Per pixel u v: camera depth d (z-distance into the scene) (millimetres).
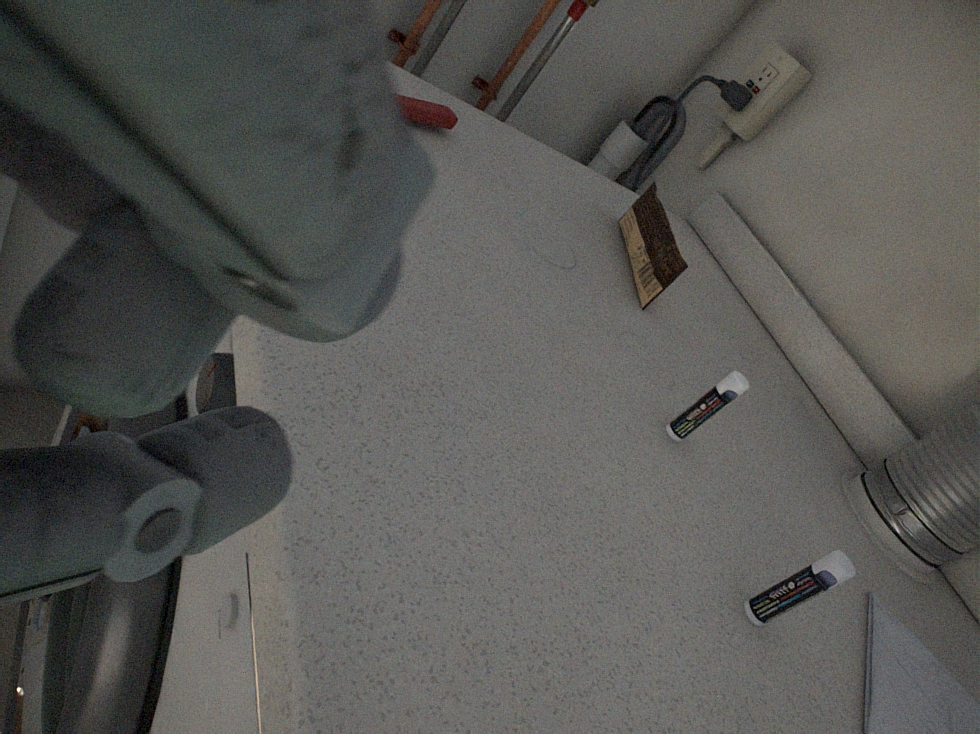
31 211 906
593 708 287
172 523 78
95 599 453
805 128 884
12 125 63
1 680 876
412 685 244
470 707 252
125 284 63
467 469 340
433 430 344
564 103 1027
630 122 1091
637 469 438
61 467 67
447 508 313
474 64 933
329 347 338
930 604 586
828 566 372
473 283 471
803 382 800
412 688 243
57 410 1157
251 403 302
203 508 82
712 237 944
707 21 988
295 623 234
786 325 832
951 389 695
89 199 66
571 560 341
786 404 708
